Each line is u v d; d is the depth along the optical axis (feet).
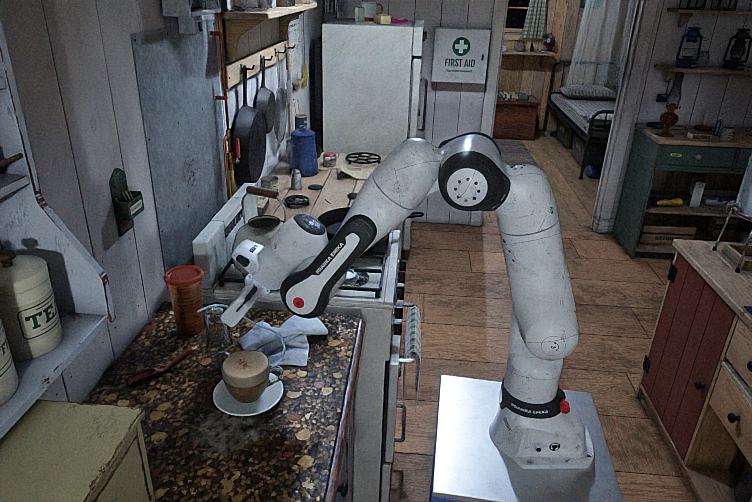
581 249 13.394
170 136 5.059
